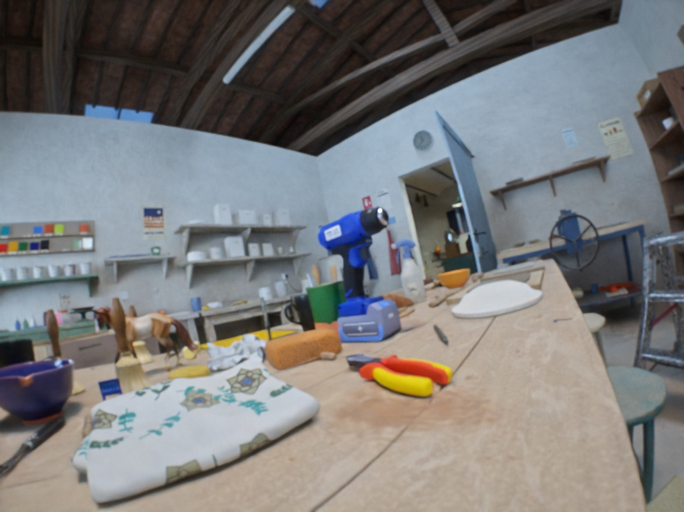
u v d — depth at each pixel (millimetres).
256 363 332
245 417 212
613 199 1903
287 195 3926
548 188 2386
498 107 2636
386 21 4111
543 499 77
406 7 3937
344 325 571
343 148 4195
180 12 2641
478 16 2557
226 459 162
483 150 2834
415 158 3426
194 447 160
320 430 217
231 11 2793
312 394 310
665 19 731
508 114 2572
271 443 201
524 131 2481
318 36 4088
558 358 220
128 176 2281
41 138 1538
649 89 1198
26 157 1424
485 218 2692
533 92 2326
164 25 2692
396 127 3565
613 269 1945
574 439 106
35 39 1557
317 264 4096
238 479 148
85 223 1884
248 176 3472
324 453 178
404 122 3477
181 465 141
